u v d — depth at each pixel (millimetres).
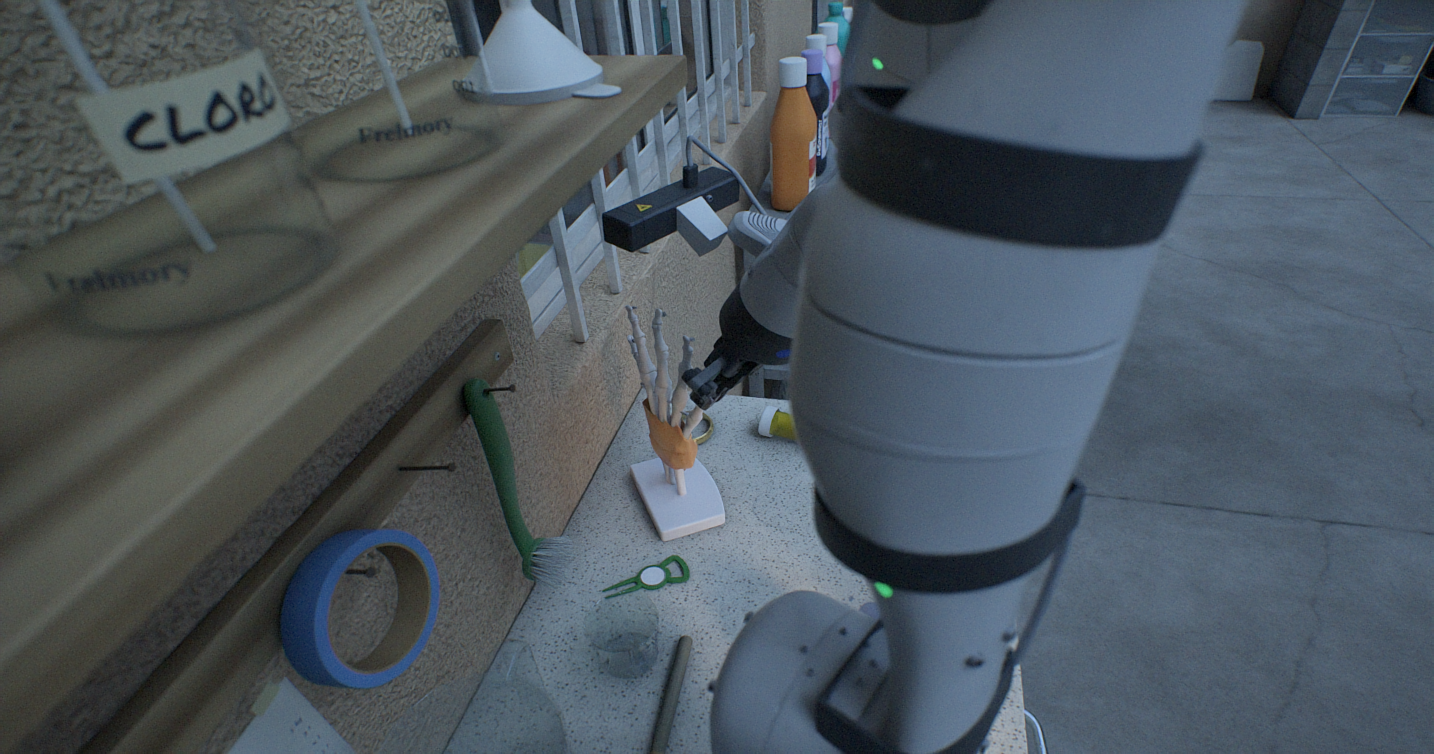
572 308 842
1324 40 4018
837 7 1805
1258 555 1802
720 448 925
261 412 193
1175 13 147
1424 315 2588
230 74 210
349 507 459
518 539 673
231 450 182
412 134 315
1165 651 1611
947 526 217
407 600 485
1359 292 2731
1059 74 158
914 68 305
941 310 183
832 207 204
